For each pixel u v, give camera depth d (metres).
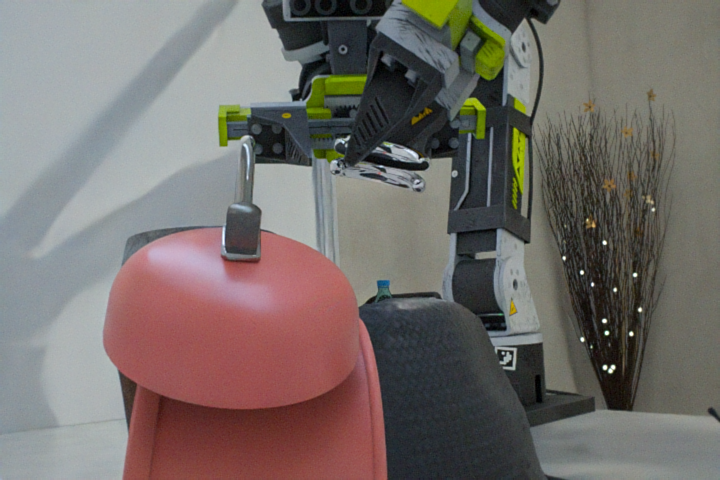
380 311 0.371
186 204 1.132
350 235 2.732
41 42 1.028
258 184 1.205
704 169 3.243
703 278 3.244
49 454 0.797
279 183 1.227
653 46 3.407
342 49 0.619
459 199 0.911
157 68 1.122
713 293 3.213
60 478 0.673
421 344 0.371
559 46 3.510
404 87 0.438
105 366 1.044
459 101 0.519
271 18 0.669
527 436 0.412
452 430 0.362
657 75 3.394
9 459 0.778
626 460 0.631
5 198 0.987
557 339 3.341
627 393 3.185
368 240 2.777
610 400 3.217
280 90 1.242
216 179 1.164
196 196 1.142
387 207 2.841
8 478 0.682
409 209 2.902
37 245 1.005
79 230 1.039
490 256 3.137
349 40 0.623
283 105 0.589
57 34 1.041
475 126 0.624
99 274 1.050
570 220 3.456
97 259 1.050
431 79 0.414
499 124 0.905
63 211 1.028
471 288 0.873
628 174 3.434
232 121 0.609
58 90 1.037
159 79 1.123
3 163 0.989
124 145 1.084
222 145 0.606
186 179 1.135
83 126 1.053
